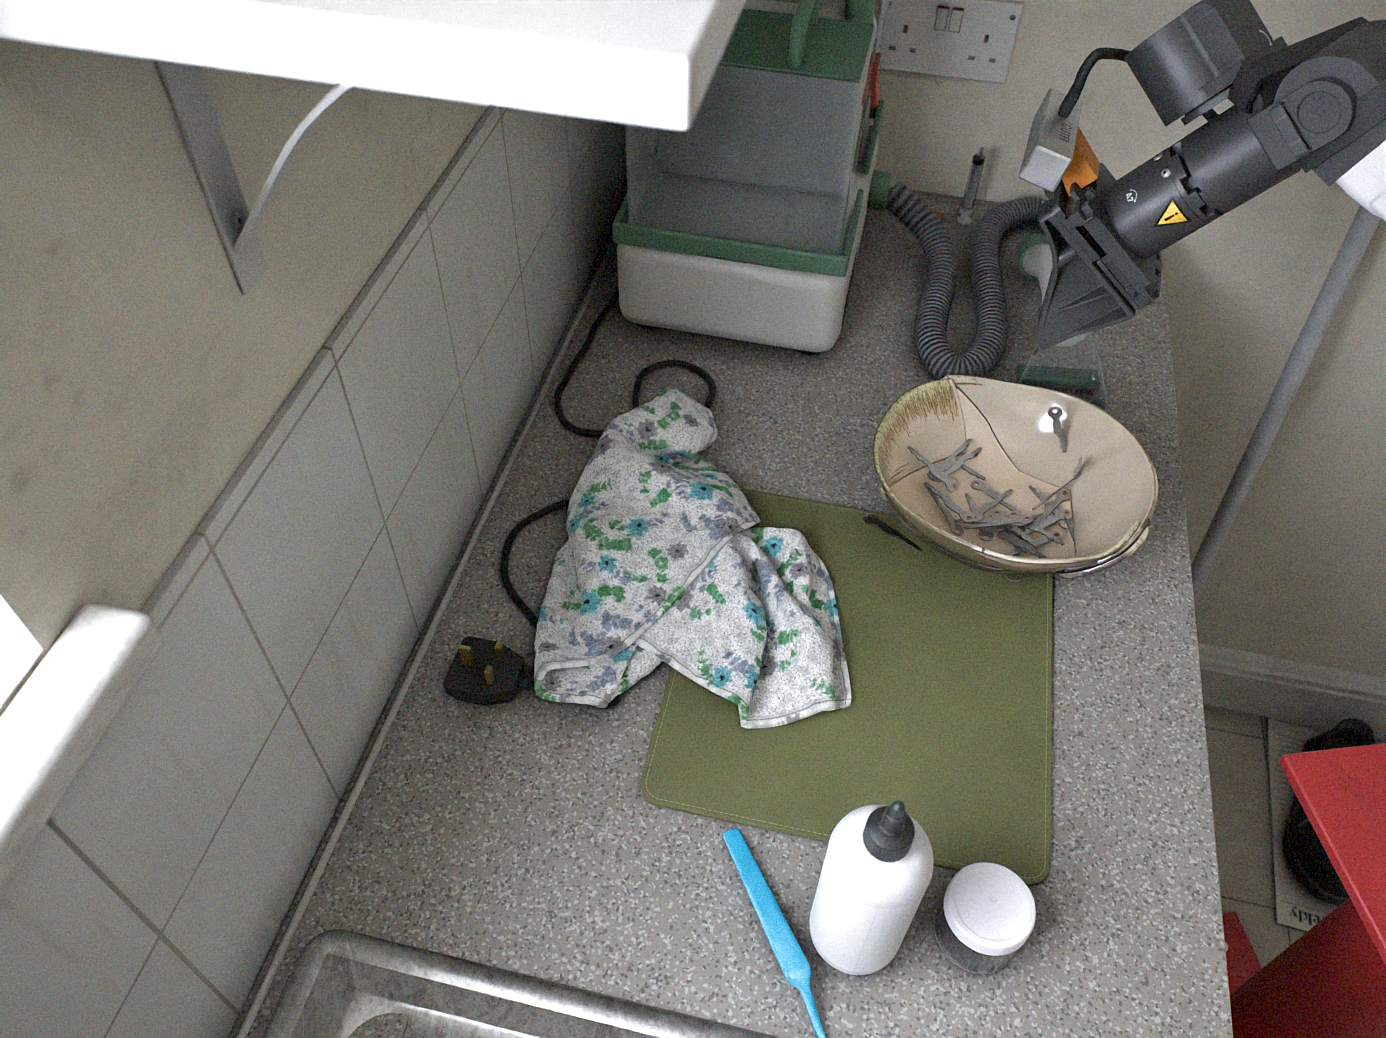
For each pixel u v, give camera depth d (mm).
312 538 673
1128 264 728
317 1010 691
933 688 852
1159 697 855
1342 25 643
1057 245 752
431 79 321
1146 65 680
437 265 784
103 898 529
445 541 902
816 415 1056
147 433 509
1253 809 1777
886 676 859
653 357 1108
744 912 739
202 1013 645
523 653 872
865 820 624
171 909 591
